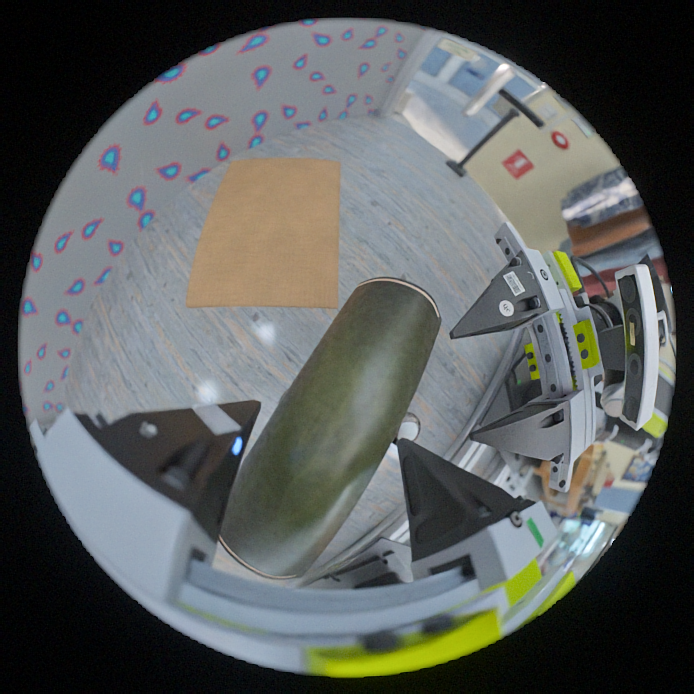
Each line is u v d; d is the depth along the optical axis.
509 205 0.698
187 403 0.210
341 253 0.269
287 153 0.259
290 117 0.219
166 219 0.205
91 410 0.145
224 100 0.095
